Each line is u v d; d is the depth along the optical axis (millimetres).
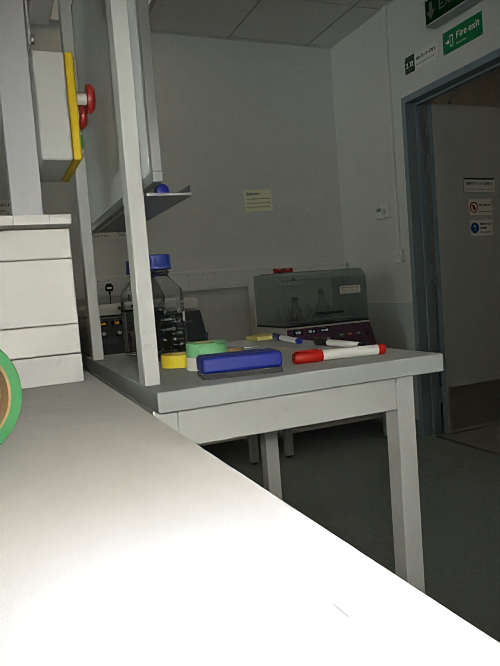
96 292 1135
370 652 178
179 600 218
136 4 688
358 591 214
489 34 3080
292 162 4359
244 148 4214
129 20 724
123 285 3871
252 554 251
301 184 4393
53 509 325
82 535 286
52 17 3625
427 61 3513
